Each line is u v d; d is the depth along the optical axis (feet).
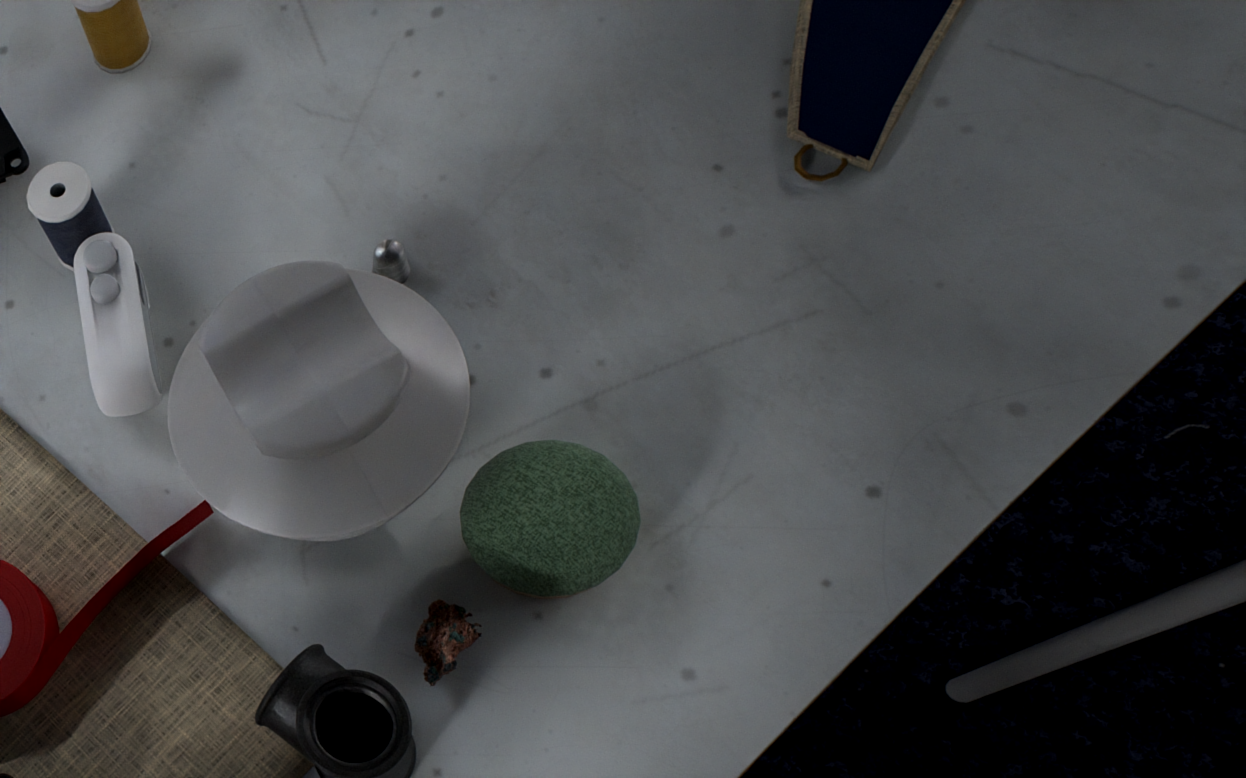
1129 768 3.957
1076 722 4.019
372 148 2.339
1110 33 2.054
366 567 2.120
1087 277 1.962
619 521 1.913
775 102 2.161
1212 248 1.933
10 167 2.428
